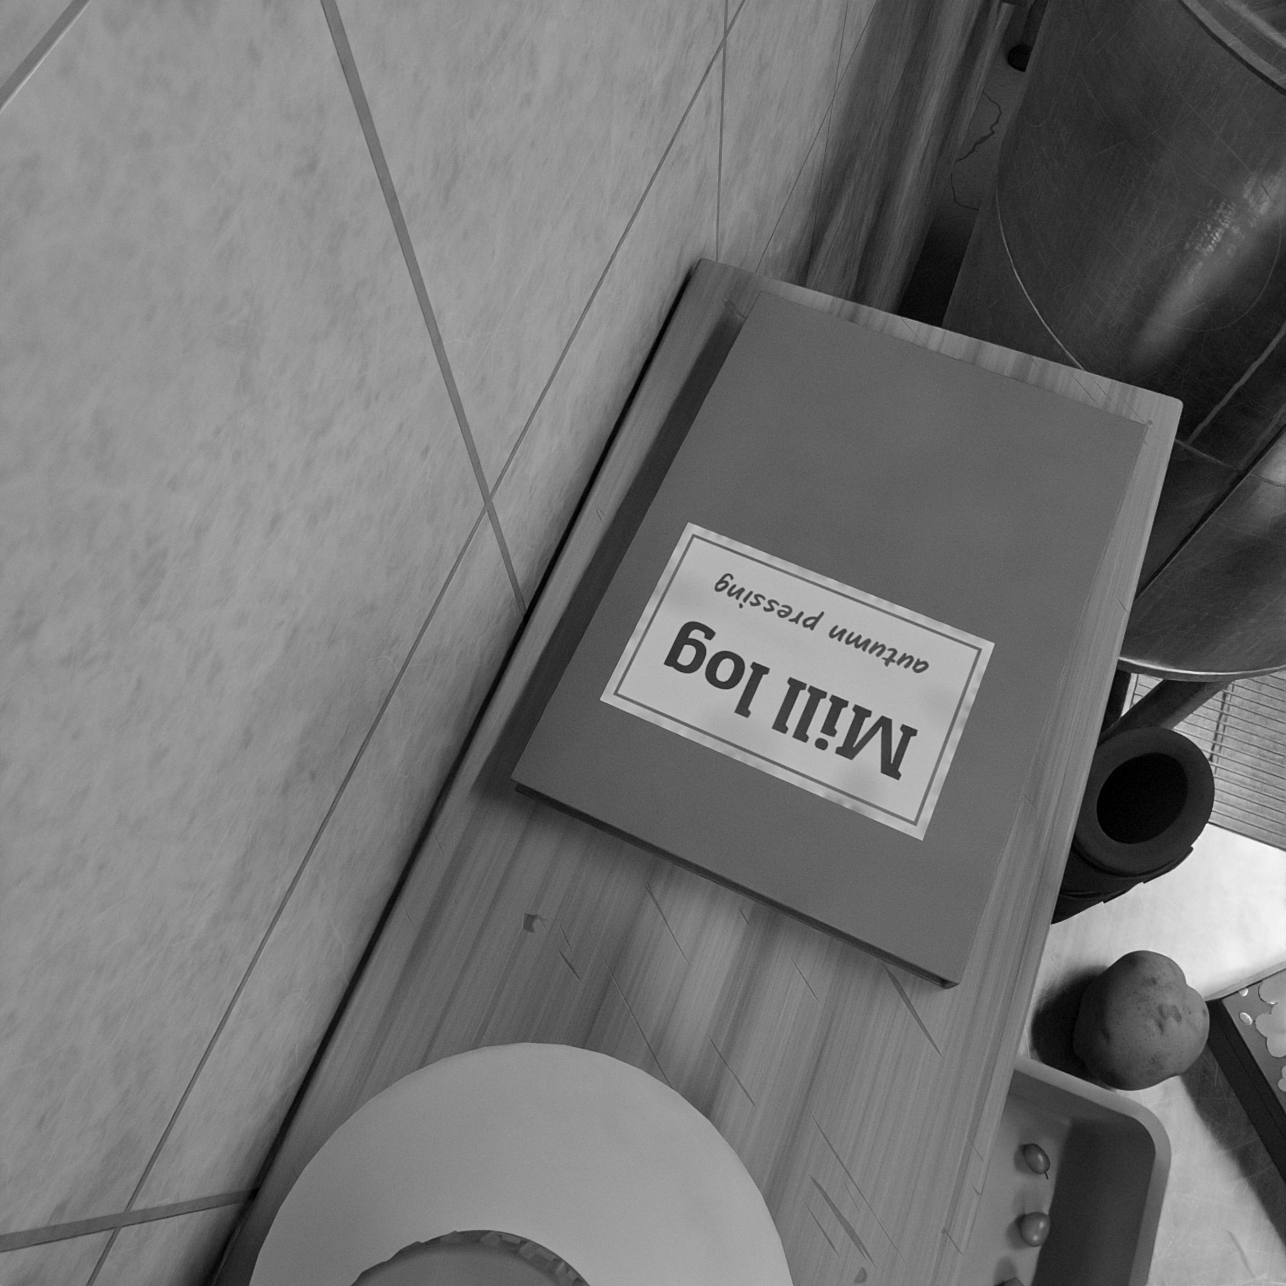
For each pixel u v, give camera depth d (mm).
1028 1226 716
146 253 164
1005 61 2300
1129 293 687
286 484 223
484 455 320
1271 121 546
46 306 150
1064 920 806
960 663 378
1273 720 1635
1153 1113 692
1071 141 684
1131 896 811
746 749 368
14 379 149
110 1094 238
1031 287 778
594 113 312
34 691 173
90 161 148
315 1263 162
